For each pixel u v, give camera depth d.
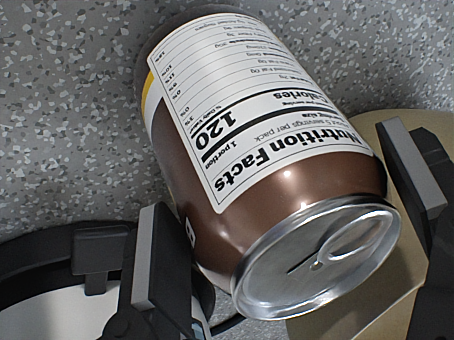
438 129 0.215
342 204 0.120
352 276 0.159
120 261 0.225
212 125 0.142
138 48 0.199
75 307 0.229
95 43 0.190
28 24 0.174
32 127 0.205
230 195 0.127
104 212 0.258
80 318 0.226
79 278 0.241
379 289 0.176
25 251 0.237
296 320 0.217
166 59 0.170
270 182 0.124
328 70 0.248
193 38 0.169
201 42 0.166
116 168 0.240
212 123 0.142
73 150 0.222
